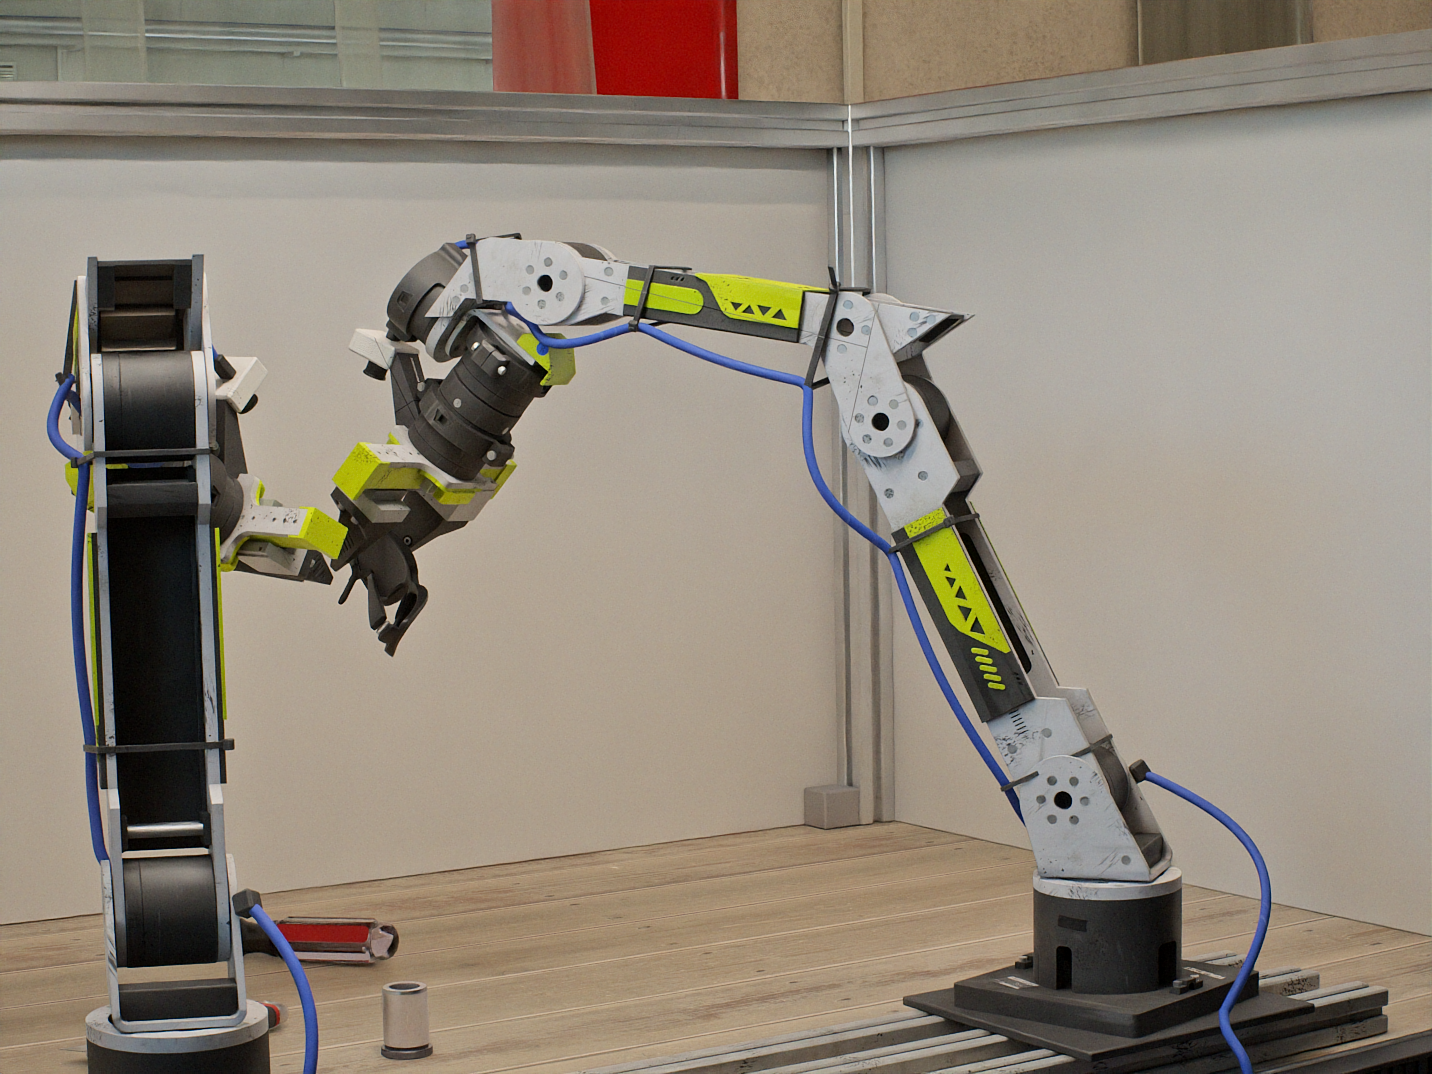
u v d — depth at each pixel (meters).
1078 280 2.363
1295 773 2.168
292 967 1.353
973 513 1.777
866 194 2.589
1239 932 2.091
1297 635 2.160
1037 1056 1.631
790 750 2.606
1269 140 2.157
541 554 2.452
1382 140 2.054
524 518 2.441
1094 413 2.354
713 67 2.938
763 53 2.991
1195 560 2.256
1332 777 2.134
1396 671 2.071
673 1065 1.628
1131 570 2.324
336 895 2.311
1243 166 2.184
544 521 2.452
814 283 2.599
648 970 2.016
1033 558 2.434
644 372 2.502
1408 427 2.049
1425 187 2.020
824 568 2.618
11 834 2.195
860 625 2.594
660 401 2.512
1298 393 2.146
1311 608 2.145
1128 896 1.687
